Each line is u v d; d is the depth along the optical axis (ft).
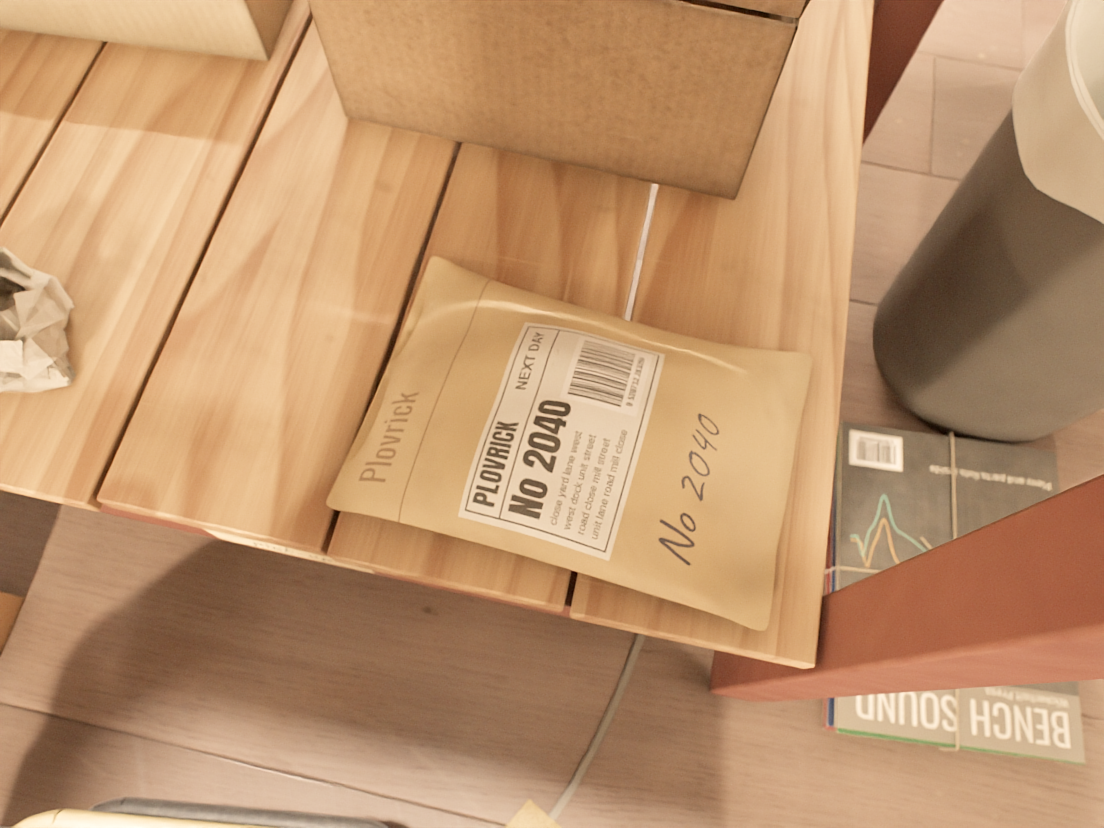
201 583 2.227
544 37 1.318
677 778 2.061
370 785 2.041
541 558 1.285
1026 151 1.624
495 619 2.206
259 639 2.173
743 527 1.281
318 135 1.633
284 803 2.021
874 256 2.677
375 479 1.306
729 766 2.074
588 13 1.253
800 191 1.602
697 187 1.574
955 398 2.239
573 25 1.281
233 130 1.634
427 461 1.287
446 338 1.412
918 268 2.204
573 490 1.247
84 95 1.662
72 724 2.081
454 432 1.295
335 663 2.153
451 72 1.446
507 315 1.416
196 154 1.609
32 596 2.204
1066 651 0.713
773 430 1.381
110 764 2.047
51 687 2.115
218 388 1.416
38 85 1.669
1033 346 1.872
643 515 1.256
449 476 1.269
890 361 2.431
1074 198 1.527
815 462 1.384
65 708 2.096
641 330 1.431
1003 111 2.929
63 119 1.638
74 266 1.505
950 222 2.011
